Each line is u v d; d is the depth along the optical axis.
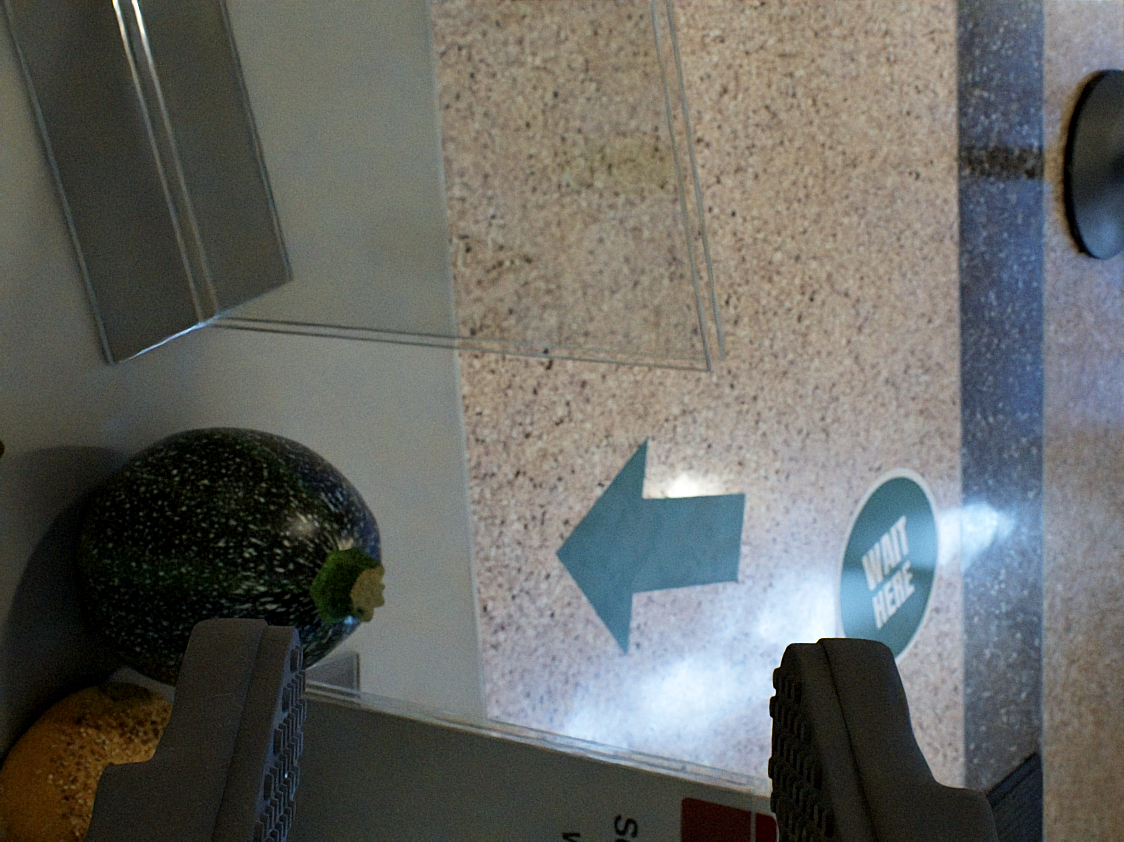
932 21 2.800
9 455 0.657
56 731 0.662
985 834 0.195
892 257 2.784
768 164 2.491
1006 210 3.066
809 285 2.606
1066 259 3.273
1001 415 3.137
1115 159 3.272
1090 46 3.255
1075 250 3.299
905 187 2.791
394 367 0.805
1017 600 3.269
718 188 2.404
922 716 3.028
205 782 0.196
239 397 0.738
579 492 2.244
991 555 3.166
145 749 0.672
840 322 2.685
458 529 0.850
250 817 0.192
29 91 0.647
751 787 0.648
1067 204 3.242
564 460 2.214
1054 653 3.422
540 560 2.199
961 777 3.169
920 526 2.948
